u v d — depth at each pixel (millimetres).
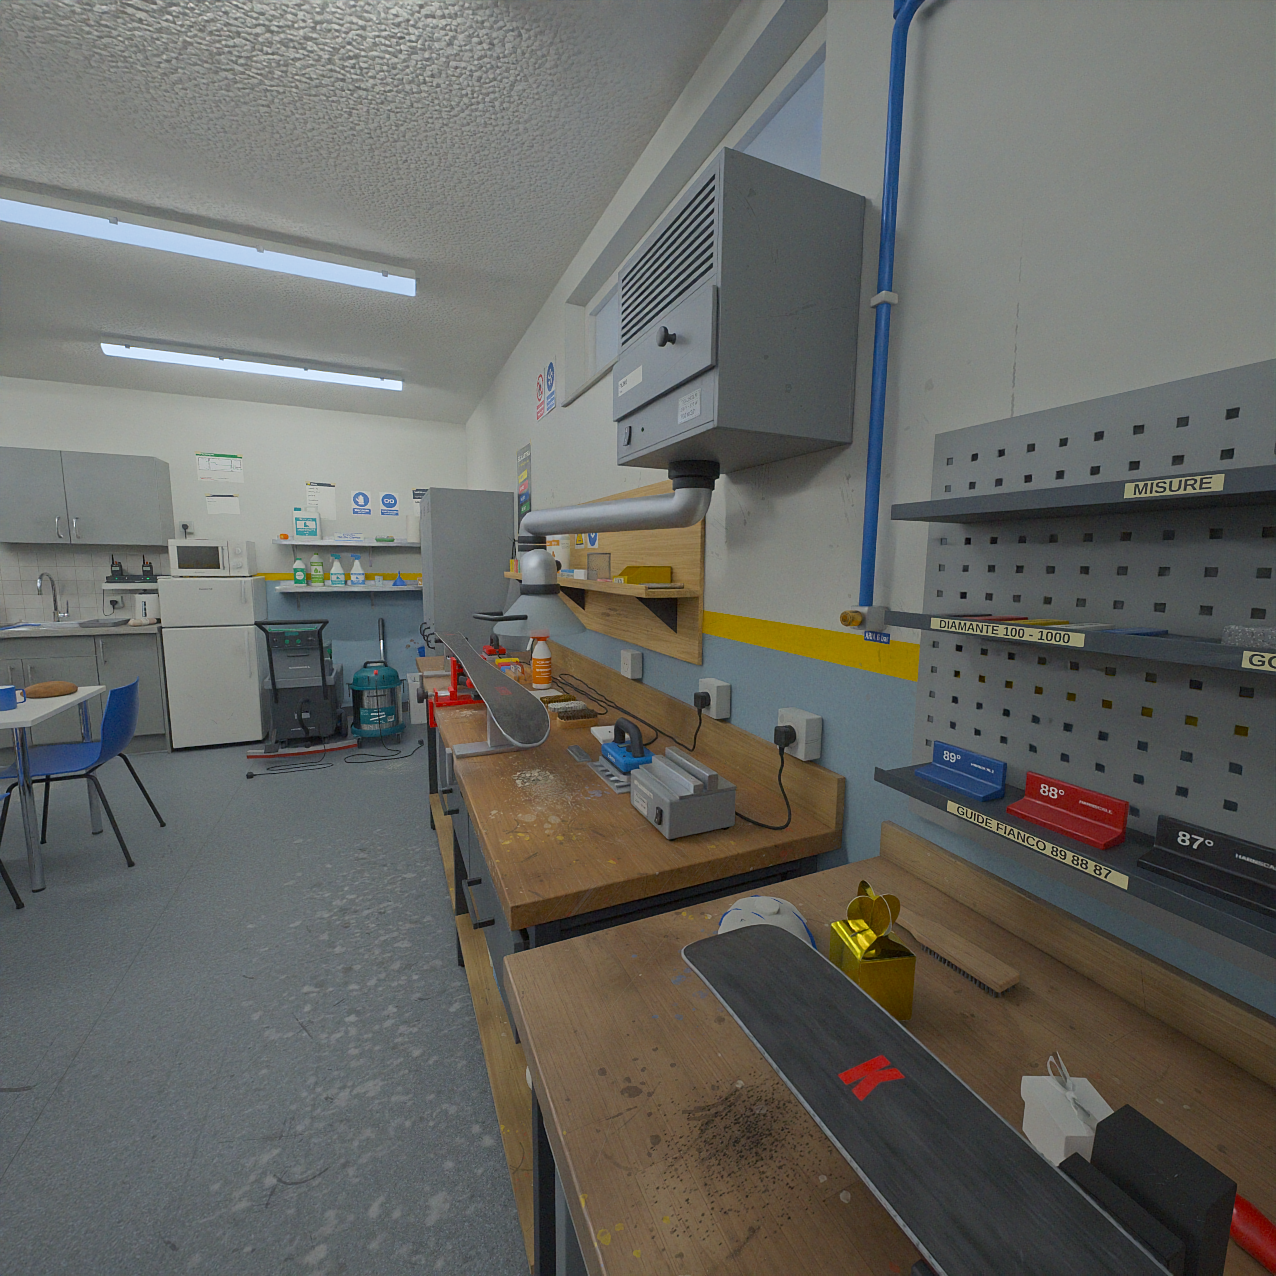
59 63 1433
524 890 864
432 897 2393
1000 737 780
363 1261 1151
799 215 918
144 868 2592
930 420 875
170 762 3929
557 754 1471
